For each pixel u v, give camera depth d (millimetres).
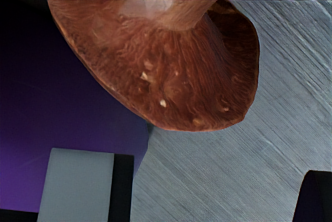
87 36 115
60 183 66
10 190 155
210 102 120
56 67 170
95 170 67
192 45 122
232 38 134
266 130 162
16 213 69
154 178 201
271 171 171
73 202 64
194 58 121
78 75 171
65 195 65
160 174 198
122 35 117
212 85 123
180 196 200
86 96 170
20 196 156
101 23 117
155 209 212
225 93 124
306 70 144
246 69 130
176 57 119
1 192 154
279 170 170
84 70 172
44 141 162
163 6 118
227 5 139
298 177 168
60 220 62
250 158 172
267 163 170
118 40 116
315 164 161
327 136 153
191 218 205
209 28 127
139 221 222
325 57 139
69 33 113
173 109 117
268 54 146
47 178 66
